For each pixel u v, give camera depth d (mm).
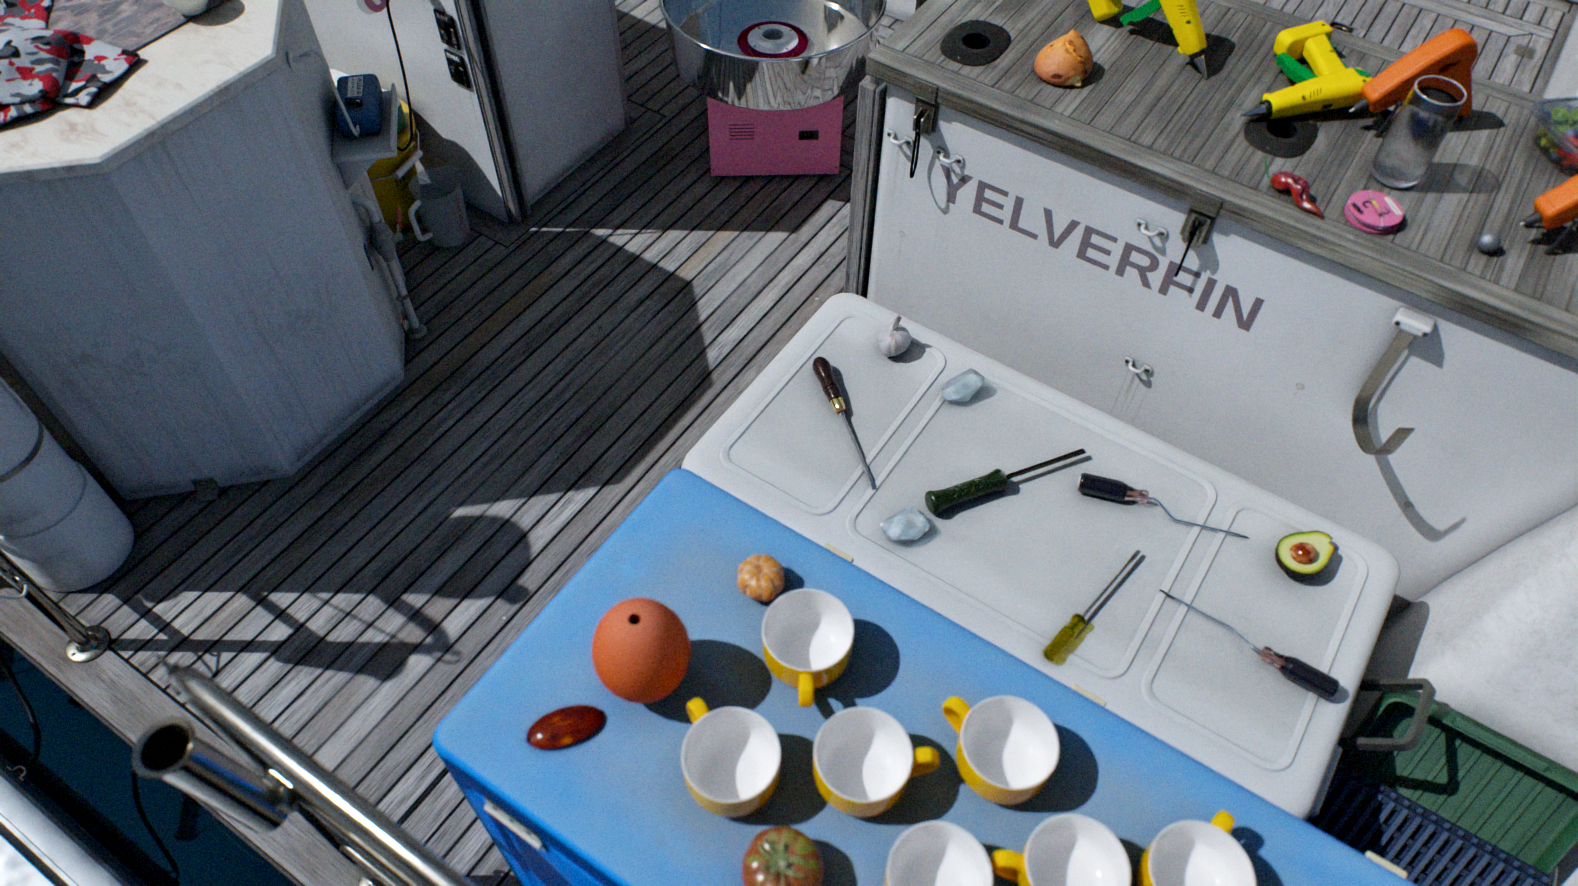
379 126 2015
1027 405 1777
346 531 2102
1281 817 1223
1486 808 1575
